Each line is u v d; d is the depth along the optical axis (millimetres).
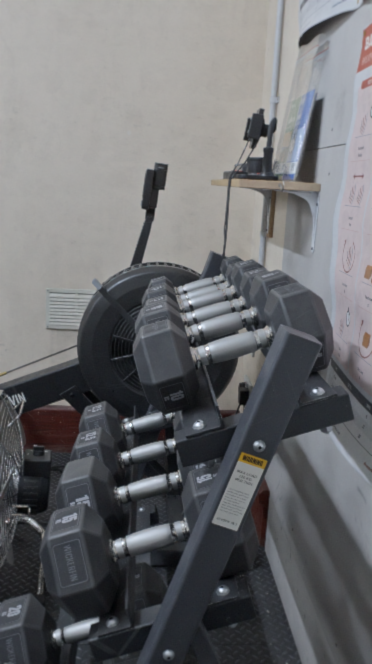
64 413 2623
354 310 1202
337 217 1318
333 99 1452
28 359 2596
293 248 1783
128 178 2464
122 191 2474
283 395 829
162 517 2190
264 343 993
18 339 2575
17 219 2472
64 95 2384
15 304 2544
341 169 1374
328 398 888
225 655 1565
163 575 1869
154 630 921
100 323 1923
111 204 2482
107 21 2338
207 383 1068
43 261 2514
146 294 1384
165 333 952
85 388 2158
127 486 1184
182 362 943
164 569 1898
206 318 1276
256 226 2453
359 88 1252
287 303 952
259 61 2401
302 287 975
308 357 820
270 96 2268
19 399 2152
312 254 1583
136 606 1193
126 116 2414
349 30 1354
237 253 2554
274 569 1875
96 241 2509
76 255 2516
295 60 1902
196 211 2508
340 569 1286
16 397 2149
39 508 1714
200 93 2413
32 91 2374
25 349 2586
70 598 938
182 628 896
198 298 1409
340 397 888
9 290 2530
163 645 900
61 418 2627
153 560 1897
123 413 1999
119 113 2410
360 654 1159
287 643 1617
